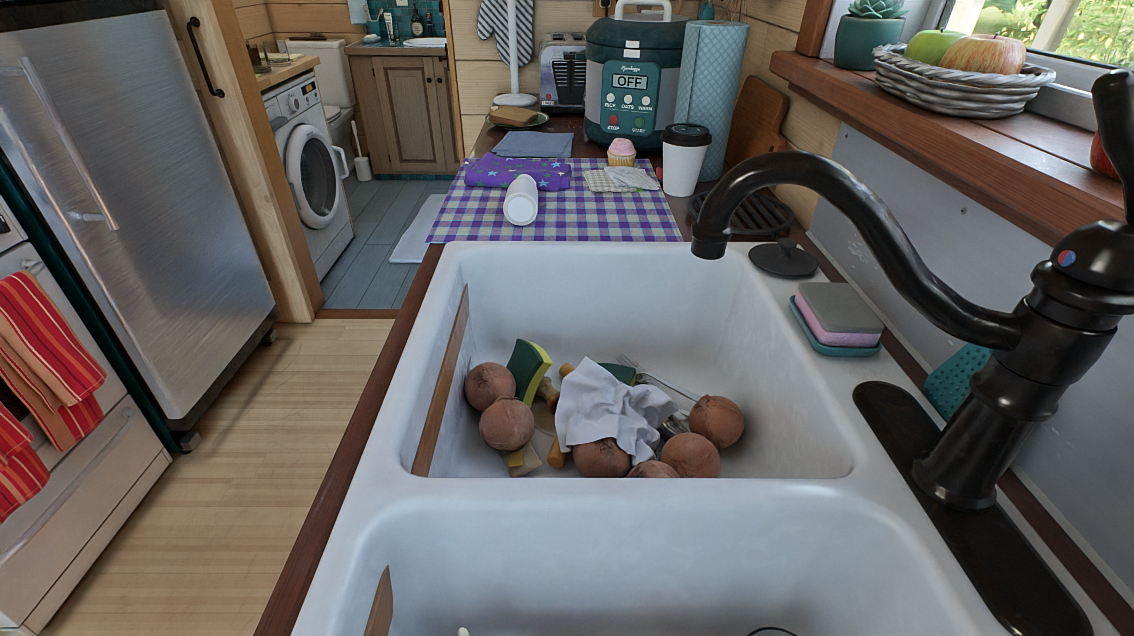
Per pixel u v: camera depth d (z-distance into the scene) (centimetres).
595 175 103.4
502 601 49.6
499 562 46.5
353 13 326.8
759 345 69.7
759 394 68.8
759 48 108.5
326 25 338.5
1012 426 36.5
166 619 121.5
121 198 128.1
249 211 188.1
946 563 38.4
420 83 317.1
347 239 272.2
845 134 74.8
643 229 86.5
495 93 170.4
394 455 46.7
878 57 61.2
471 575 47.4
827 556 46.1
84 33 118.0
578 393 72.1
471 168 105.5
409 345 59.2
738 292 78.2
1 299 101.6
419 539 44.5
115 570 131.0
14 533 110.8
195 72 161.3
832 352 57.3
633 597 49.4
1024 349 33.9
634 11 157.0
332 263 254.6
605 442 63.8
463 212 91.6
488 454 71.4
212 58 159.0
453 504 42.7
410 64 310.2
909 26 77.7
